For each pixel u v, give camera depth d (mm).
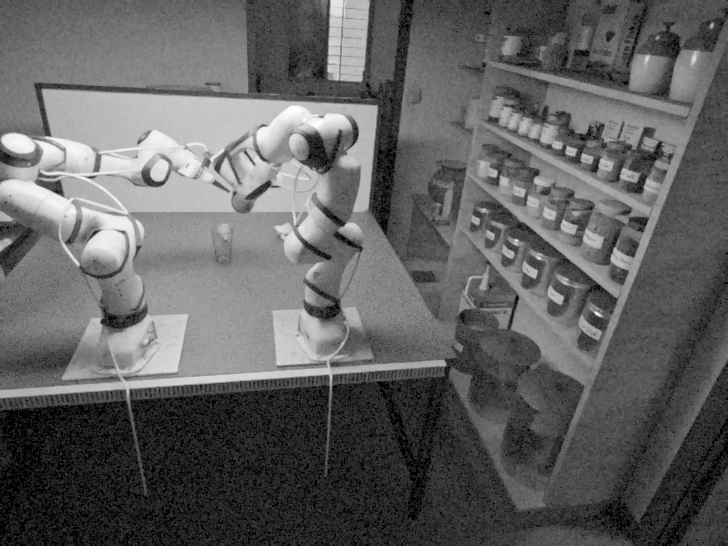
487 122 2434
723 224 1432
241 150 1455
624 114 1986
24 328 1541
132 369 1387
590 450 1839
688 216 1395
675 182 1331
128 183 2369
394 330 1696
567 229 1814
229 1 2835
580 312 1857
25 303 1663
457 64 3235
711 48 1261
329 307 1519
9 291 1720
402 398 2611
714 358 1602
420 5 3026
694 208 1385
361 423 2428
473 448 2342
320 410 2485
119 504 1940
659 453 1833
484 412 2355
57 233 1262
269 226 2412
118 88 2150
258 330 1632
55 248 2031
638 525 1938
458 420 2500
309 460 2203
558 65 1977
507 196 2303
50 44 2779
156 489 2012
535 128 2044
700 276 1514
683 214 1388
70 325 1574
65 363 1413
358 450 2276
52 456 2113
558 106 2428
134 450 2175
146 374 1389
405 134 3398
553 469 1901
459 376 2641
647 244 1418
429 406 1721
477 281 2907
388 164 3479
